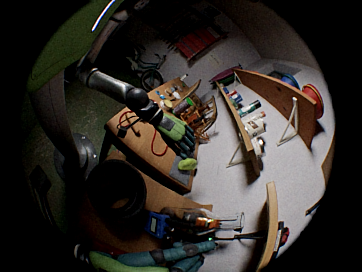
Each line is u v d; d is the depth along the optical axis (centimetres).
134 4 7.2
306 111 10.9
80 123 78.9
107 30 13.1
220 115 90.0
